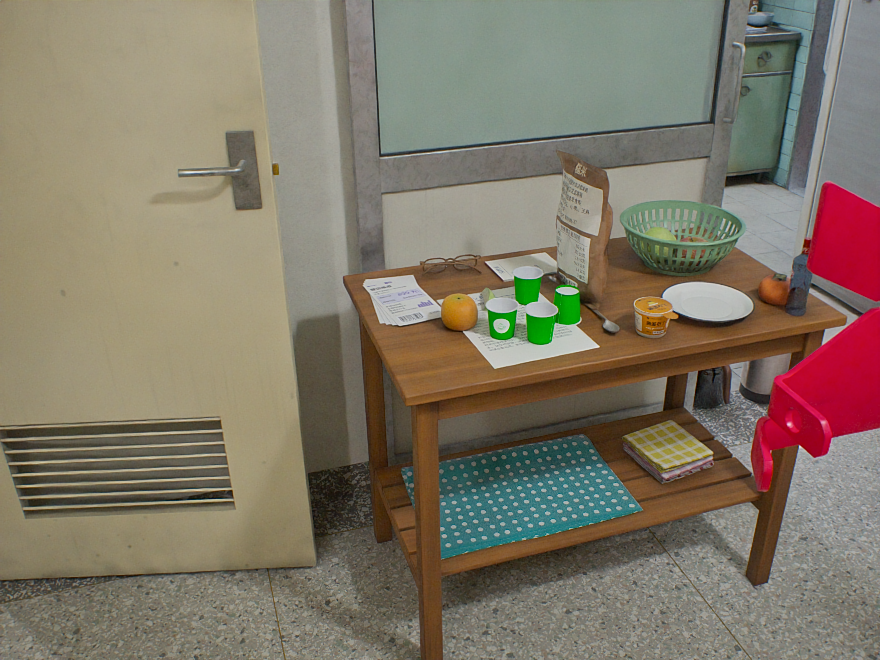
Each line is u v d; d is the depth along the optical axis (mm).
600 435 2141
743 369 2711
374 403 1957
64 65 1486
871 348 806
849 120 3075
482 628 1904
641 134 2046
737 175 4741
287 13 1727
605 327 1616
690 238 1837
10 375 1769
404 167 1902
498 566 2076
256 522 1990
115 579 2051
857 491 2300
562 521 1850
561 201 1729
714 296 1722
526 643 1864
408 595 1996
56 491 2054
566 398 2359
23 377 1773
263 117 1551
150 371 1785
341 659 1833
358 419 2225
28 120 1527
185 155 1575
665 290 1720
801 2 4187
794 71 4318
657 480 1978
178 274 1686
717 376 2606
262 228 1652
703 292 1735
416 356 1540
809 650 1828
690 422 2190
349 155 1901
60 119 1530
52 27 1455
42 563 2012
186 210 1625
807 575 2027
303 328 2059
